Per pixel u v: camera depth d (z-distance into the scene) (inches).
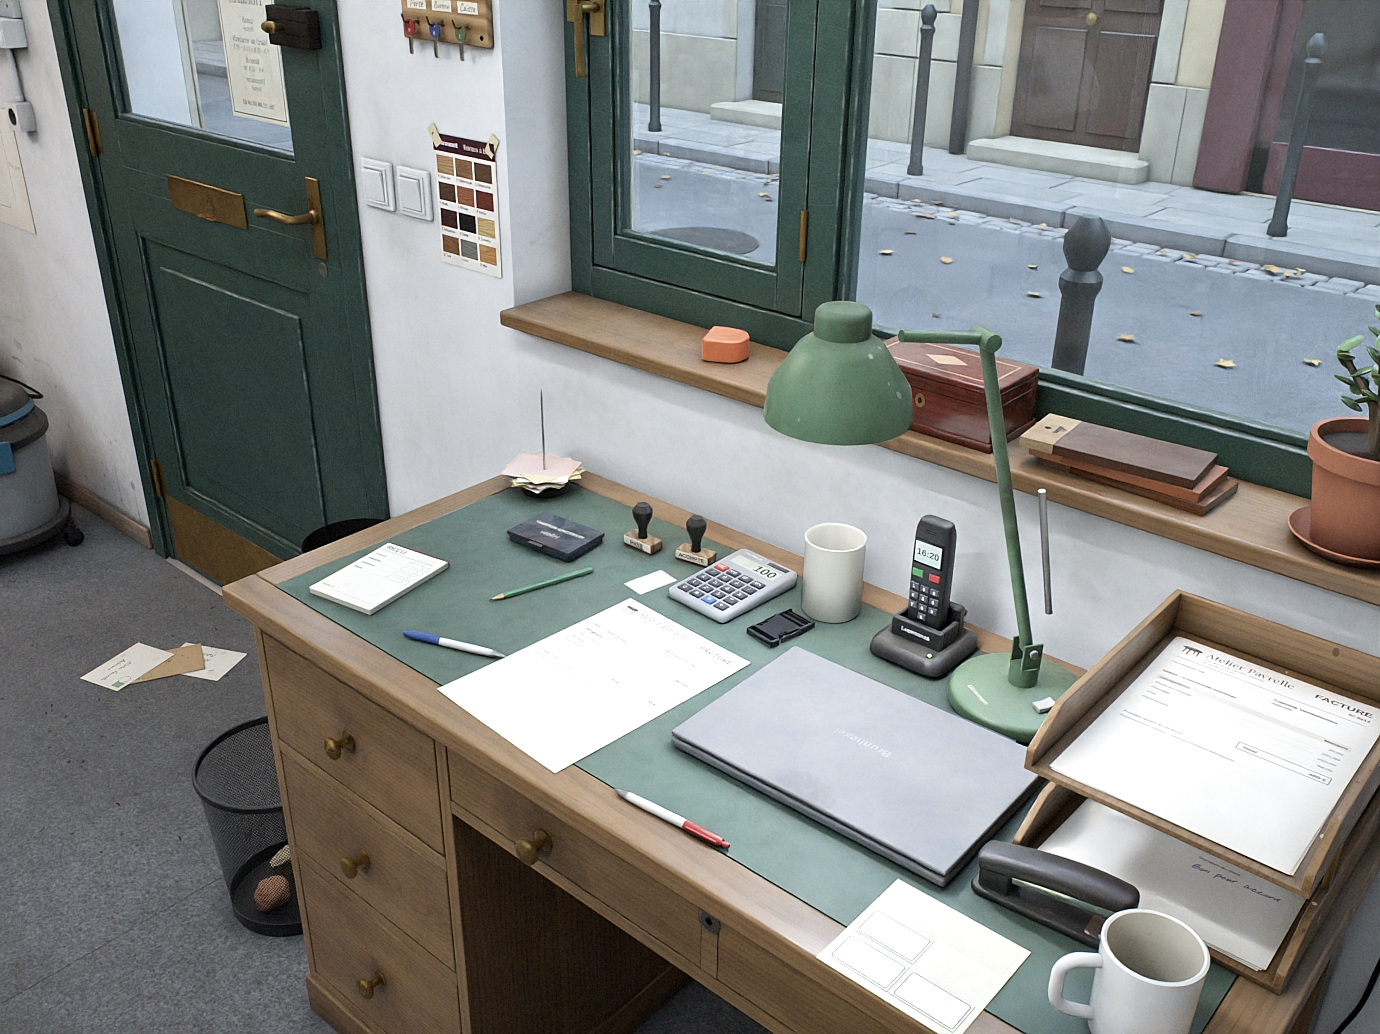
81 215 116.98
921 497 63.80
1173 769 44.93
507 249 78.68
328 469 103.38
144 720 104.48
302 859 71.71
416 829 61.12
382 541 69.31
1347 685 49.51
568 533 69.02
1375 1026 56.71
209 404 112.95
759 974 46.62
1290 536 52.48
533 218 79.03
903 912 44.57
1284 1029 40.28
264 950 82.16
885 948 43.04
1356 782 41.73
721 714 53.68
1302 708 48.39
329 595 63.36
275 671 65.88
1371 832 47.57
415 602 63.47
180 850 90.53
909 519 64.76
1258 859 40.78
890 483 64.81
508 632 61.03
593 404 78.09
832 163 66.65
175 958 81.46
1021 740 53.24
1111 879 42.91
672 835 48.09
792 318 71.89
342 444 99.63
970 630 60.17
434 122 79.33
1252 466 57.10
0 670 110.82
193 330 110.36
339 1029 75.89
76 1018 77.08
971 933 43.71
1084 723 47.46
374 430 94.82
